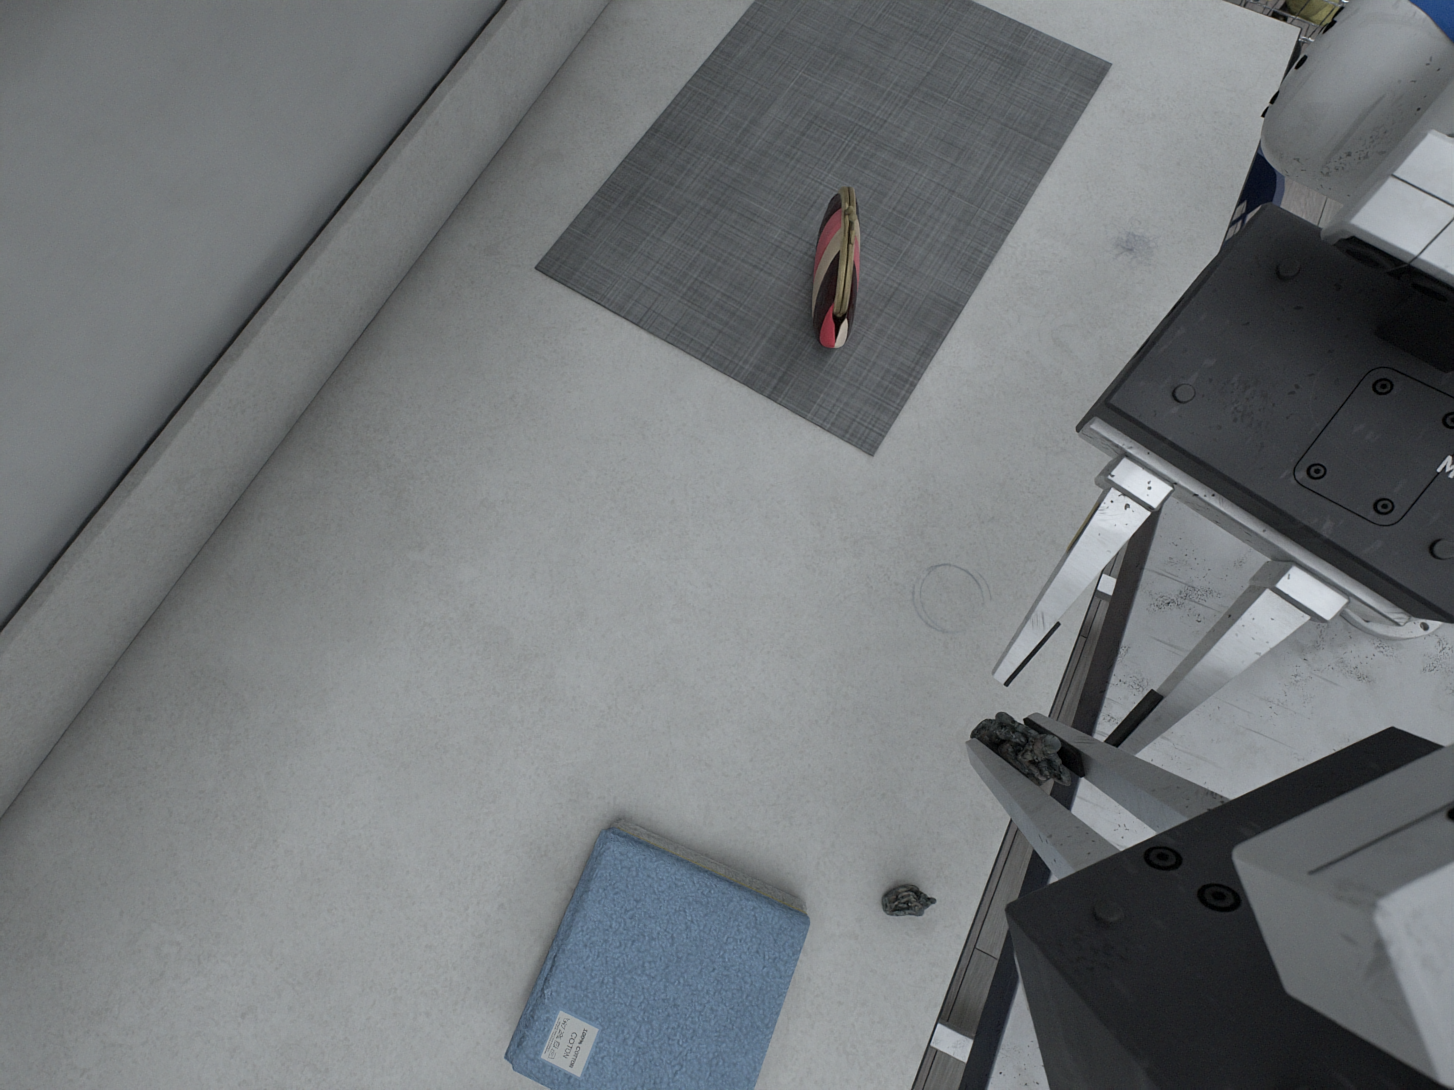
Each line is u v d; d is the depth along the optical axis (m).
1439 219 0.173
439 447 0.624
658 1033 0.455
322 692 0.564
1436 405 0.215
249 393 0.568
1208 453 0.232
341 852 0.532
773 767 0.554
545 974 0.468
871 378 0.647
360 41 0.548
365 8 0.540
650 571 0.596
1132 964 0.151
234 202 0.514
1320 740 0.660
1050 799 0.239
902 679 0.575
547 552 0.599
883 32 0.762
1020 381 0.651
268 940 0.515
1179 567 0.704
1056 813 0.232
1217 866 0.168
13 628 0.485
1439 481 0.214
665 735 0.559
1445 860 0.094
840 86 0.740
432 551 0.598
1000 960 0.648
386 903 0.523
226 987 0.507
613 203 0.695
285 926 0.518
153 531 0.544
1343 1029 0.129
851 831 0.542
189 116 0.460
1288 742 0.659
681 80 0.742
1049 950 0.160
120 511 0.511
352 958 0.513
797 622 0.586
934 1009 0.510
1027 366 0.655
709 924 0.472
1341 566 0.234
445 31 0.619
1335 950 0.099
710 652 0.578
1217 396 0.232
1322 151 0.303
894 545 0.606
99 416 0.494
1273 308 0.227
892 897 0.516
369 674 0.569
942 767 0.556
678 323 0.659
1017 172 0.713
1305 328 0.224
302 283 0.567
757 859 0.536
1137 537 0.749
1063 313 0.672
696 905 0.476
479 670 0.571
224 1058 0.495
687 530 0.606
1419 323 0.206
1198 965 0.147
